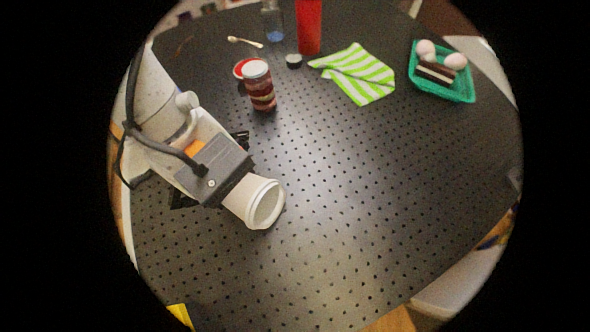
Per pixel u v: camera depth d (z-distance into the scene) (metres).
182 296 0.278
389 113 0.491
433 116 0.484
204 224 0.342
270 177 0.392
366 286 0.298
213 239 0.330
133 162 0.383
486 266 0.664
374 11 0.803
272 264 0.314
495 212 0.357
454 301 0.582
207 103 0.494
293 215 0.355
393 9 0.832
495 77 0.701
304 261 0.317
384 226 0.347
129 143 0.372
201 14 2.135
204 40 0.664
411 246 0.329
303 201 0.369
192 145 0.198
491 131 0.467
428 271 0.307
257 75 0.375
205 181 0.168
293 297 0.289
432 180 0.394
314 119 0.470
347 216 0.356
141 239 0.320
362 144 0.436
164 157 0.186
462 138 0.451
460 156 0.425
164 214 0.348
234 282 0.297
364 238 0.337
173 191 0.230
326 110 0.485
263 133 0.447
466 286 0.631
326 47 0.629
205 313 0.269
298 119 0.469
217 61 0.590
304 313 0.278
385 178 0.402
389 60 0.601
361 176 0.396
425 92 0.530
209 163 0.176
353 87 0.525
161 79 0.151
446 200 0.372
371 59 0.569
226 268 0.307
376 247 0.329
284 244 0.330
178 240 0.325
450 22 1.227
